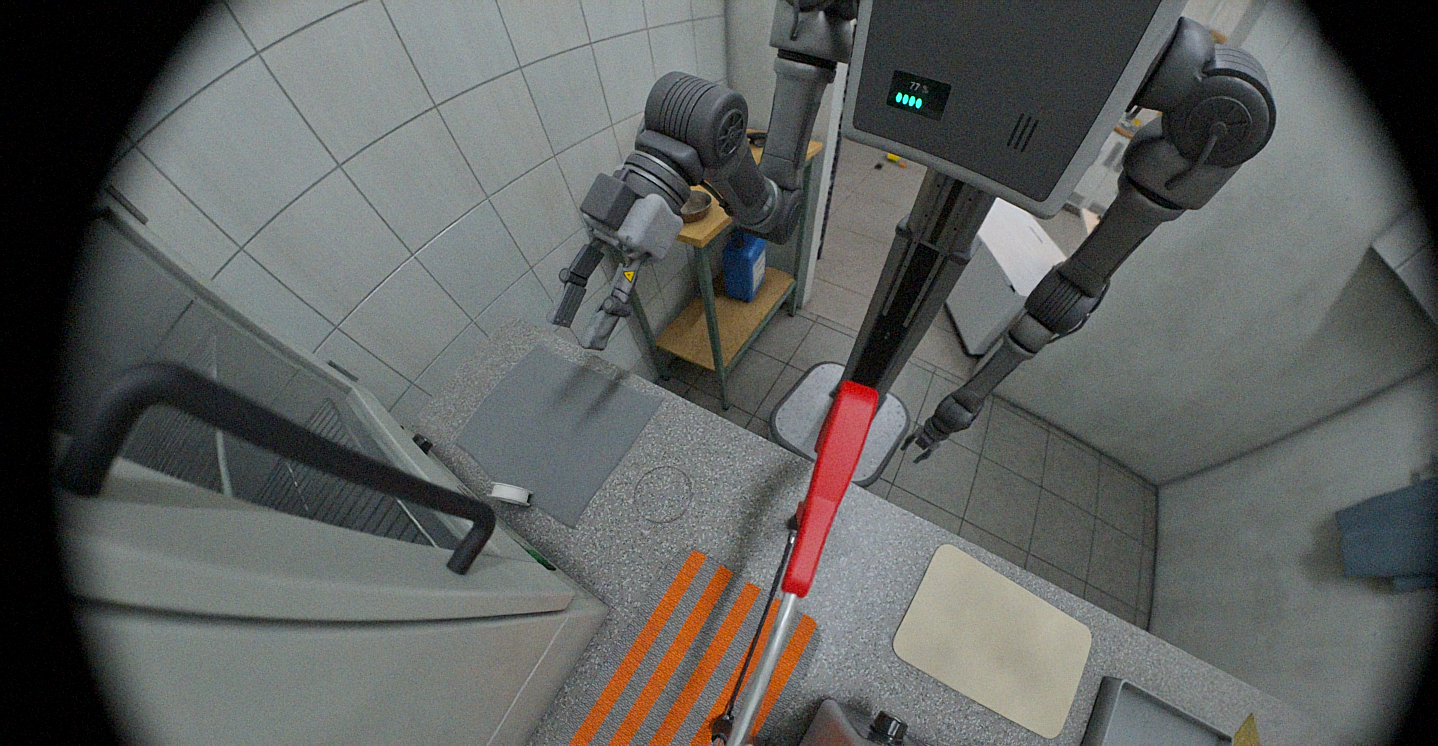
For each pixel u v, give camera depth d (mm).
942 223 527
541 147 580
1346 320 340
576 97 569
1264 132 99
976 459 1354
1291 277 418
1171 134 164
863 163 2542
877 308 777
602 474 387
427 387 626
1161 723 234
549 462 394
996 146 265
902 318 750
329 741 73
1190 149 159
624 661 299
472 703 161
